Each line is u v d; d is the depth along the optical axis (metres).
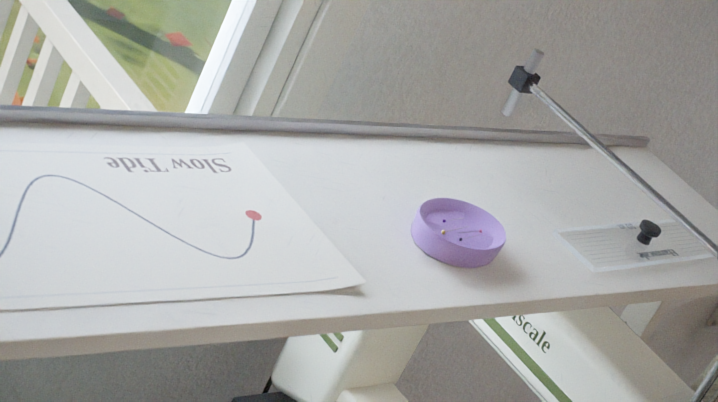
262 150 1.263
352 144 1.356
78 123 1.157
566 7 1.950
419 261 1.211
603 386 1.415
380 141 1.390
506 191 1.419
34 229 0.997
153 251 1.041
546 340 1.471
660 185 1.628
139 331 0.951
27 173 1.057
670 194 1.618
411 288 1.165
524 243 1.333
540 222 1.390
